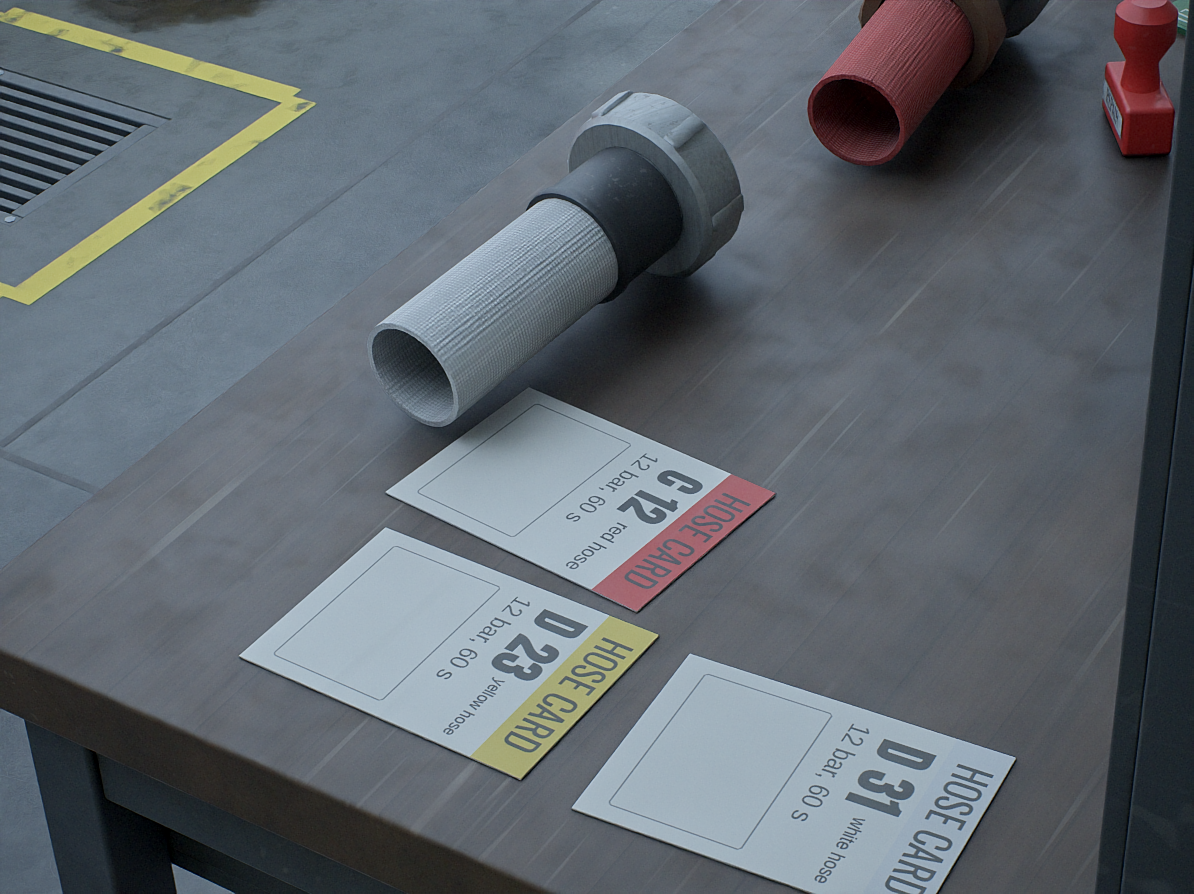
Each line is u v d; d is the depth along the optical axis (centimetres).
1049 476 121.0
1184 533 44.8
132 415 278.2
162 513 121.2
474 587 115.8
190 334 290.5
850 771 105.4
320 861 112.9
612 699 109.6
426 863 104.3
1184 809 48.1
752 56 155.7
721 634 112.8
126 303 296.2
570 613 114.1
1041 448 122.8
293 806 107.4
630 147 131.2
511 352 124.3
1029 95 150.6
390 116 329.5
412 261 138.4
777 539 118.0
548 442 124.5
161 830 125.1
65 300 297.2
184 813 117.0
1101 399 125.9
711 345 130.9
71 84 339.8
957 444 123.3
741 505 119.9
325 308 293.8
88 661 112.8
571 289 126.6
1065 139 146.4
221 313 293.8
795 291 134.6
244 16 353.8
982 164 144.4
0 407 280.3
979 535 117.7
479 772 106.3
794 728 107.6
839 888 100.1
